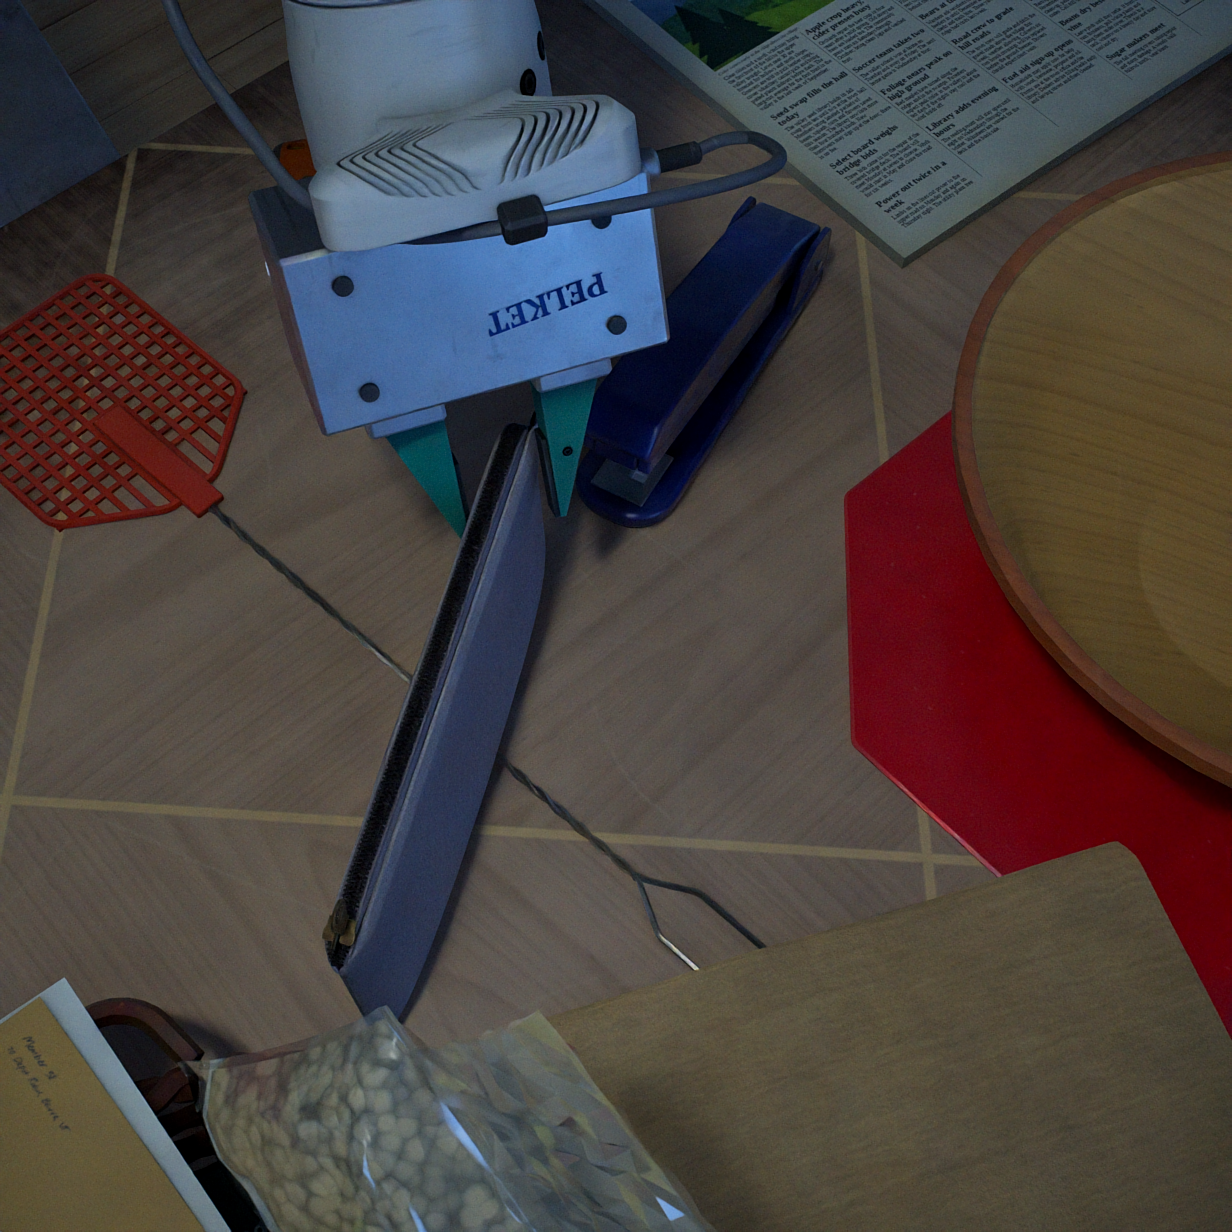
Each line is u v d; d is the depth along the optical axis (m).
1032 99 0.835
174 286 0.777
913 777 0.652
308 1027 0.601
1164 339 0.714
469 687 0.585
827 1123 0.585
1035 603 0.578
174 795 0.646
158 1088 0.516
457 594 0.567
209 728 0.661
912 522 0.713
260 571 0.699
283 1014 0.603
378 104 0.483
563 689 0.672
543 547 0.666
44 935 0.617
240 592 0.693
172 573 0.697
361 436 0.735
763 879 0.632
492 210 0.465
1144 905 0.624
